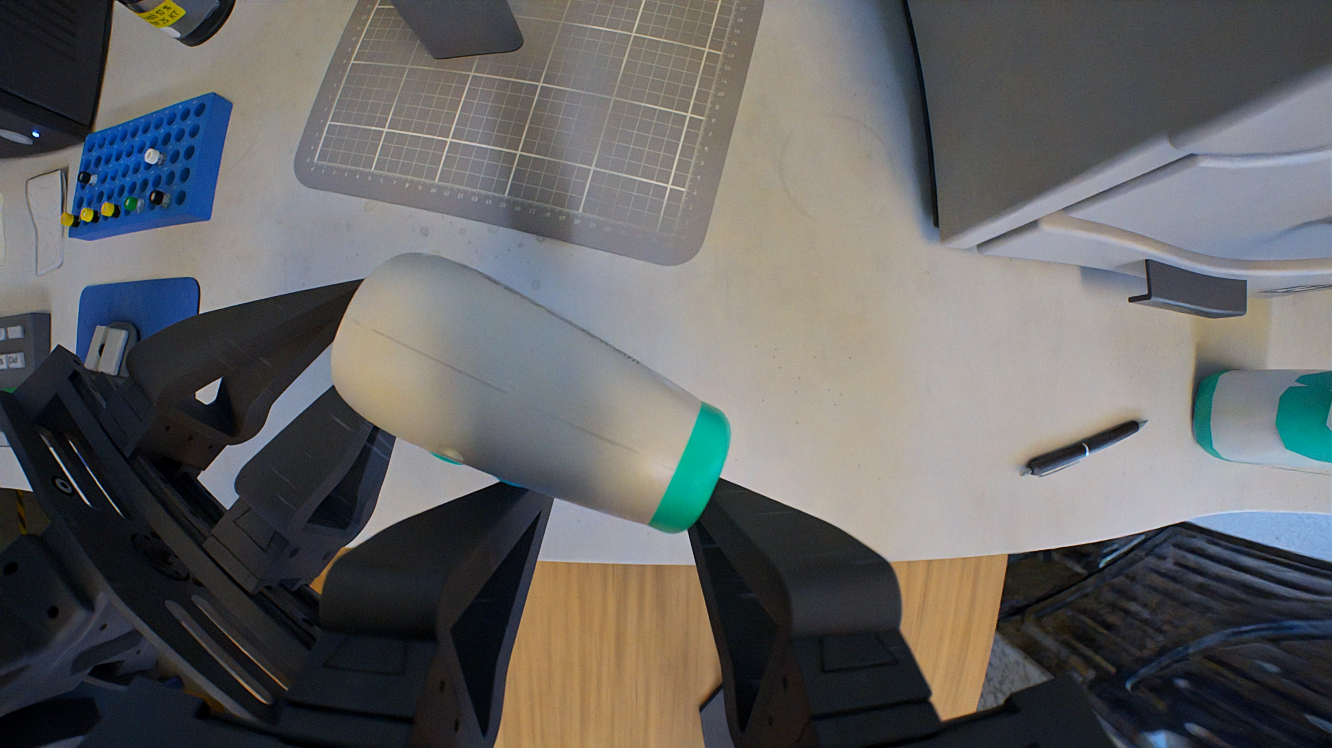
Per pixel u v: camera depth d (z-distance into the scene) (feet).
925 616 1.503
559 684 1.577
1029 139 0.579
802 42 0.921
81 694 0.273
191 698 0.167
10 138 0.920
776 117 0.931
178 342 0.369
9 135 0.909
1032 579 3.230
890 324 0.934
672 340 0.958
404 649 0.209
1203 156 0.328
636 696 1.564
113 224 0.947
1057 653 2.354
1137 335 0.897
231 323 0.404
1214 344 0.874
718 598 0.350
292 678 0.378
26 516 4.431
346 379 0.294
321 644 0.205
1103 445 0.882
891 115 0.917
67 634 0.229
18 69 0.851
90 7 0.957
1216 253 0.562
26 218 1.052
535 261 0.967
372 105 0.963
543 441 0.275
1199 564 2.172
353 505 0.471
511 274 0.970
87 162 0.958
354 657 0.201
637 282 0.958
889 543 0.949
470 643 0.313
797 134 0.930
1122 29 0.338
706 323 0.954
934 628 1.503
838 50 0.918
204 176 0.957
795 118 0.929
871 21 0.910
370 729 0.173
